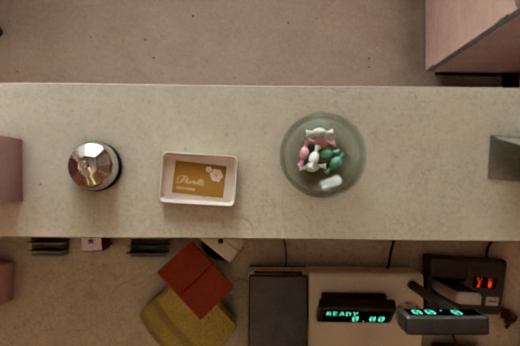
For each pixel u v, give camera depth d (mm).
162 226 873
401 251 1171
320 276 1082
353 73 1947
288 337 1065
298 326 1065
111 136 877
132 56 1948
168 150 876
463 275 1110
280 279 1068
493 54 1591
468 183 875
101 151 836
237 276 1169
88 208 873
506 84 1930
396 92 880
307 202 874
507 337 1166
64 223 872
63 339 1164
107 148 848
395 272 1095
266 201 874
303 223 873
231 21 1952
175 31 1951
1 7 1952
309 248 1171
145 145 876
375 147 877
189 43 1949
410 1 1955
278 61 1948
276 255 1170
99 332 1165
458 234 873
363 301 1032
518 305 1168
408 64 1948
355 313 1036
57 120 877
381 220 873
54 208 873
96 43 1949
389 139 877
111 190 874
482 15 1374
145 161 876
